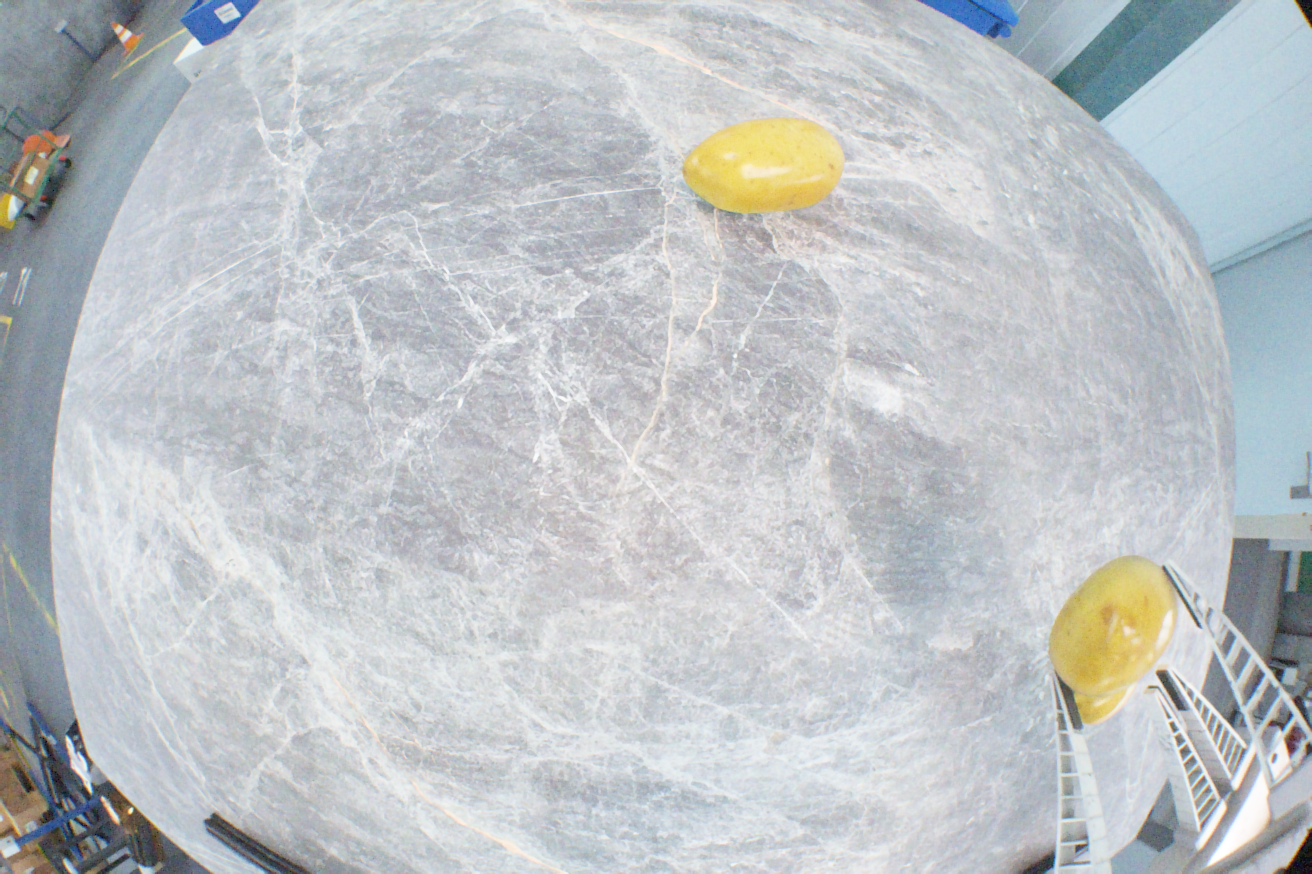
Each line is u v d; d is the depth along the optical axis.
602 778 0.215
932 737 0.217
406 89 0.268
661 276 0.249
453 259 0.249
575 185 0.256
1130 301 0.264
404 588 0.227
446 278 0.248
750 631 0.227
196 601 0.219
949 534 0.234
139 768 0.188
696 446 0.239
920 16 0.301
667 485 0.236
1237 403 0.484
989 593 0.230
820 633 0.227
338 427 0.237
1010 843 0.196
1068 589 0.229
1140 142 0.465
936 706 0.220
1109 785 0.196
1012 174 0.272
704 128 0.264
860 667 0.225
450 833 0.206
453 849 0.204
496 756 0.216
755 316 0.248
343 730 0.214
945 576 0.231
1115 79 0.370
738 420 0.241
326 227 0.252
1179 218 0.298
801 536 0.234
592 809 0.212
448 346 0.243
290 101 0.270
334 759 0.210
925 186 0.264
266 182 0.258
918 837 0.205
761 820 0.211
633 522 0.234
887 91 0.276
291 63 0.278
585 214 0.254
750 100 0.268
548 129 0.262
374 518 0.231
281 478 0.232
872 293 0.251
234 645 0.217
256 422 0.236
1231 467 0.247
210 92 0.279
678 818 0.212
